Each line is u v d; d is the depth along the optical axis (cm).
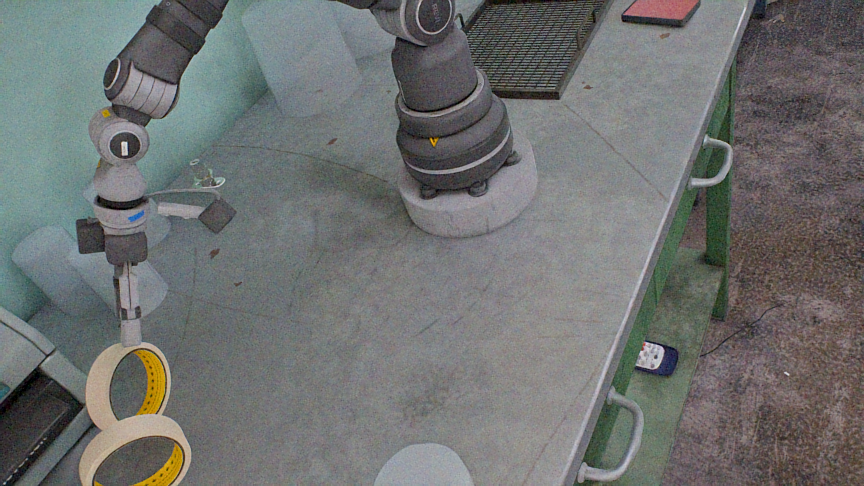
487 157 73.6
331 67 120.9
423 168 74.5
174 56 54.0
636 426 69.5
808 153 182.7
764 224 169.3
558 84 93.5
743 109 203.5
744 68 218.1
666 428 118.7
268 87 123.2
